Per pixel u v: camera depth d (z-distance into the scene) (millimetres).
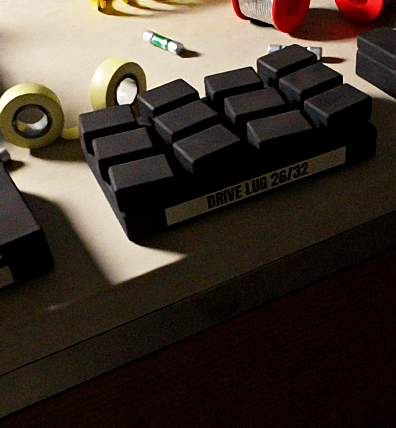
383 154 557
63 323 470
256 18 743
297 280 662
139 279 479
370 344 787
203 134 516
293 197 527
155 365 642
